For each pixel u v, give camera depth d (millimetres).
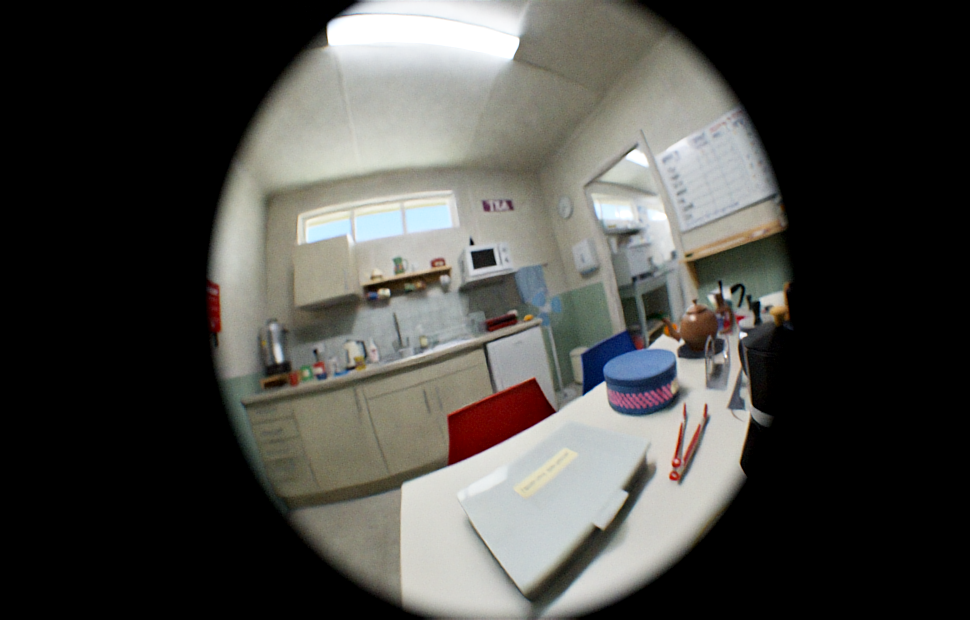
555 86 1506
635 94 1393
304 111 962
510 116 1783
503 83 1407
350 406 1222
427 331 2048
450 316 2162
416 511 300
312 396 1116
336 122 1200
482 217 2481
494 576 169
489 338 1681
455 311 2190
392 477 1290
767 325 160
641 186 3983
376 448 1240
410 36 814
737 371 346
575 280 2704
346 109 1140
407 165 2029
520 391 715
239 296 1015
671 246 4553
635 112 1462
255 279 1253
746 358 168
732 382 326
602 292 2324
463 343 1593
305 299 1385
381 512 1026
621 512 210
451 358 1567
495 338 1857
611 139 1780
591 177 2131
